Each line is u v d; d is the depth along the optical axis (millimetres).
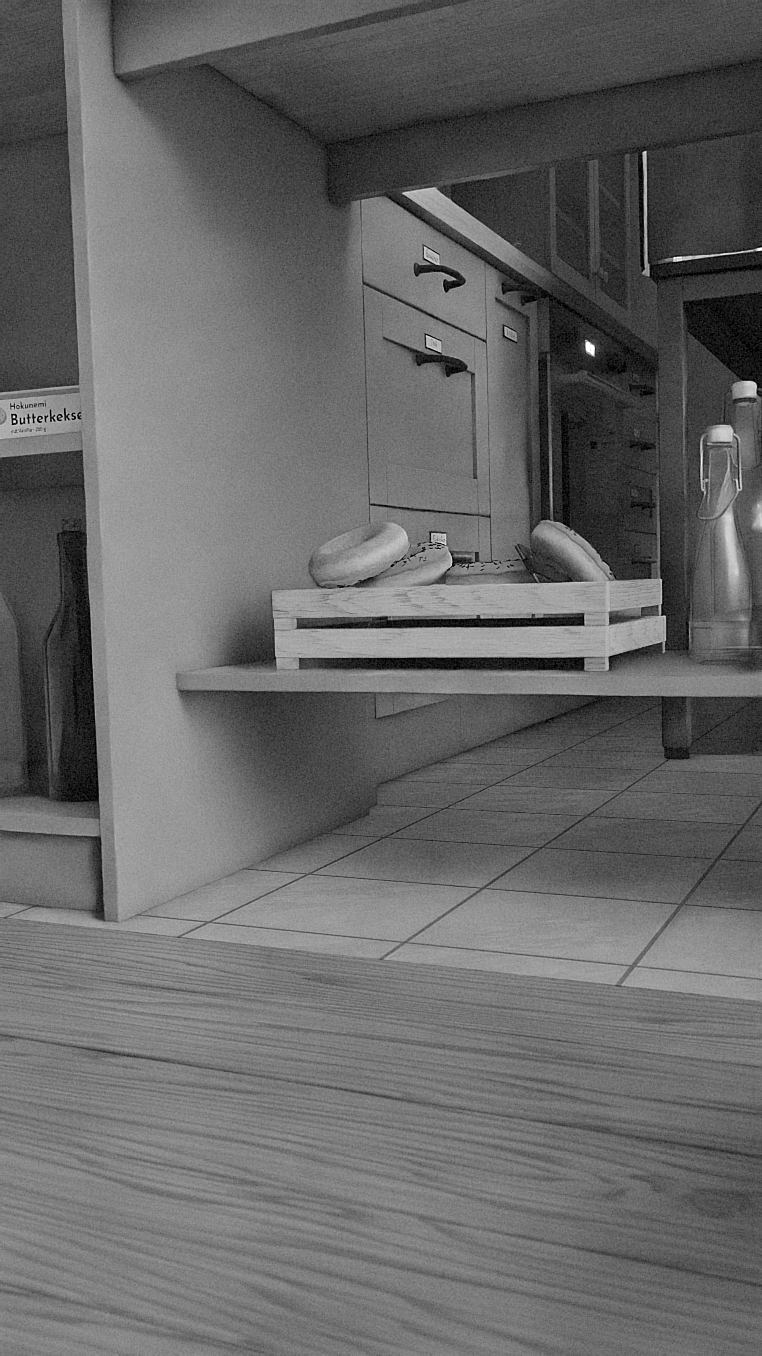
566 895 1227
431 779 1961
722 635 2048
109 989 979
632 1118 720
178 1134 718
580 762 2094
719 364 4347
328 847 1480
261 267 1407
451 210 1934
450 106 1442
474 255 2091
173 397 1249
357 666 1269
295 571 1484
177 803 1260
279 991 963
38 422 1248
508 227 3557
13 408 1257
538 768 2042
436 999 934
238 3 1098
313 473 1524
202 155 1295
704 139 1375
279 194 1443
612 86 1397
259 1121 732
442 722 2147
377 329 1740
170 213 1242
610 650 1129
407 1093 765
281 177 1447
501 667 1197
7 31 1216
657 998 923
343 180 1545
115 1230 612
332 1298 549
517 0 1182
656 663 1190
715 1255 574
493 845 1465
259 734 1409
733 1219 606
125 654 1179
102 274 1143
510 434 2293
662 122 1380
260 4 1089
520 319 2342
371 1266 573
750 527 4348
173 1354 512
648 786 1839
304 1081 789
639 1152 679
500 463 2243
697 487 4412
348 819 1619
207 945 1092
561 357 2487
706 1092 753
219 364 1327
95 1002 950
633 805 1692
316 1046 846
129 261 1181
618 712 2833
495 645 1158
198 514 1292
